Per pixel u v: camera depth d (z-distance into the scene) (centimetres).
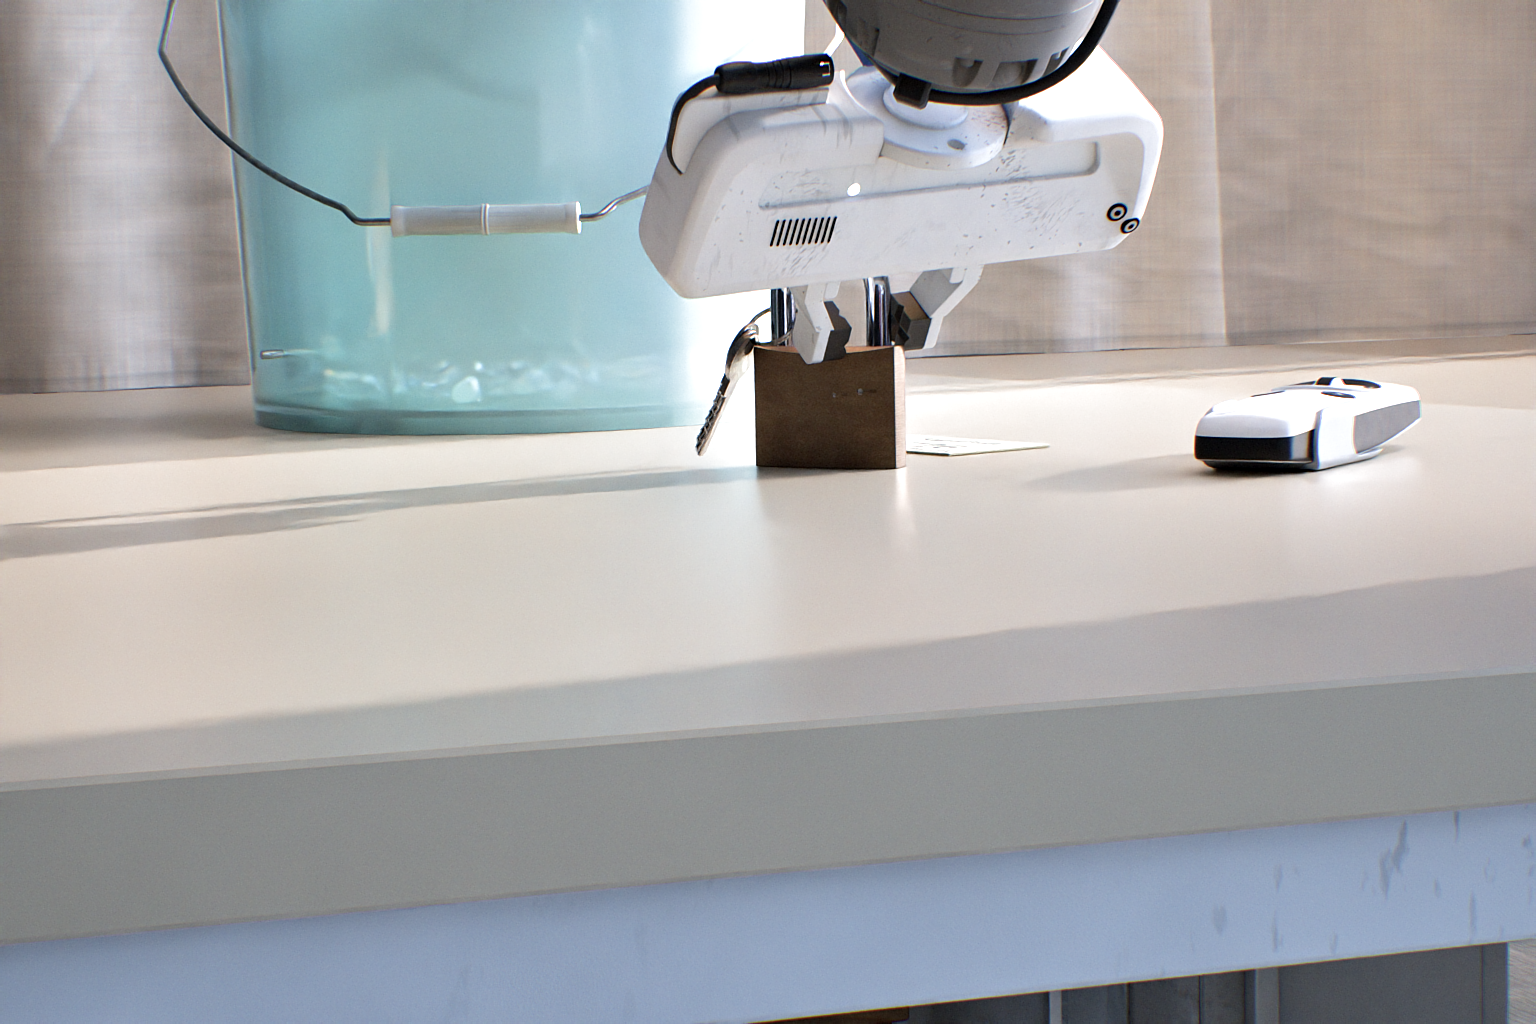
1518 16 223.2
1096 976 73.7
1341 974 234.8
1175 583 92.1
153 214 195.4
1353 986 235.2
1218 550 99.9
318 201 151.9
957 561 98.4
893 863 71.9
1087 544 102.3
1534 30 223.9
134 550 106.2
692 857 69.2
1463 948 237.9
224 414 170.6
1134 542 102.5
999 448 137.4
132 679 77.9
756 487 123.6
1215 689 73.1
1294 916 75.2
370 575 98.0
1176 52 214.9
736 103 119.6
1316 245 220.5
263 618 88.6
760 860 69.8
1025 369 195.7
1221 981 228.1
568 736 68.6
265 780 66.1
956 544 103.0
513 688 75.3
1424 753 74.8
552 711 71.9
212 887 66.0
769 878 70.9
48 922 64.9
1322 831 75.3
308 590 94.6
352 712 72.3
